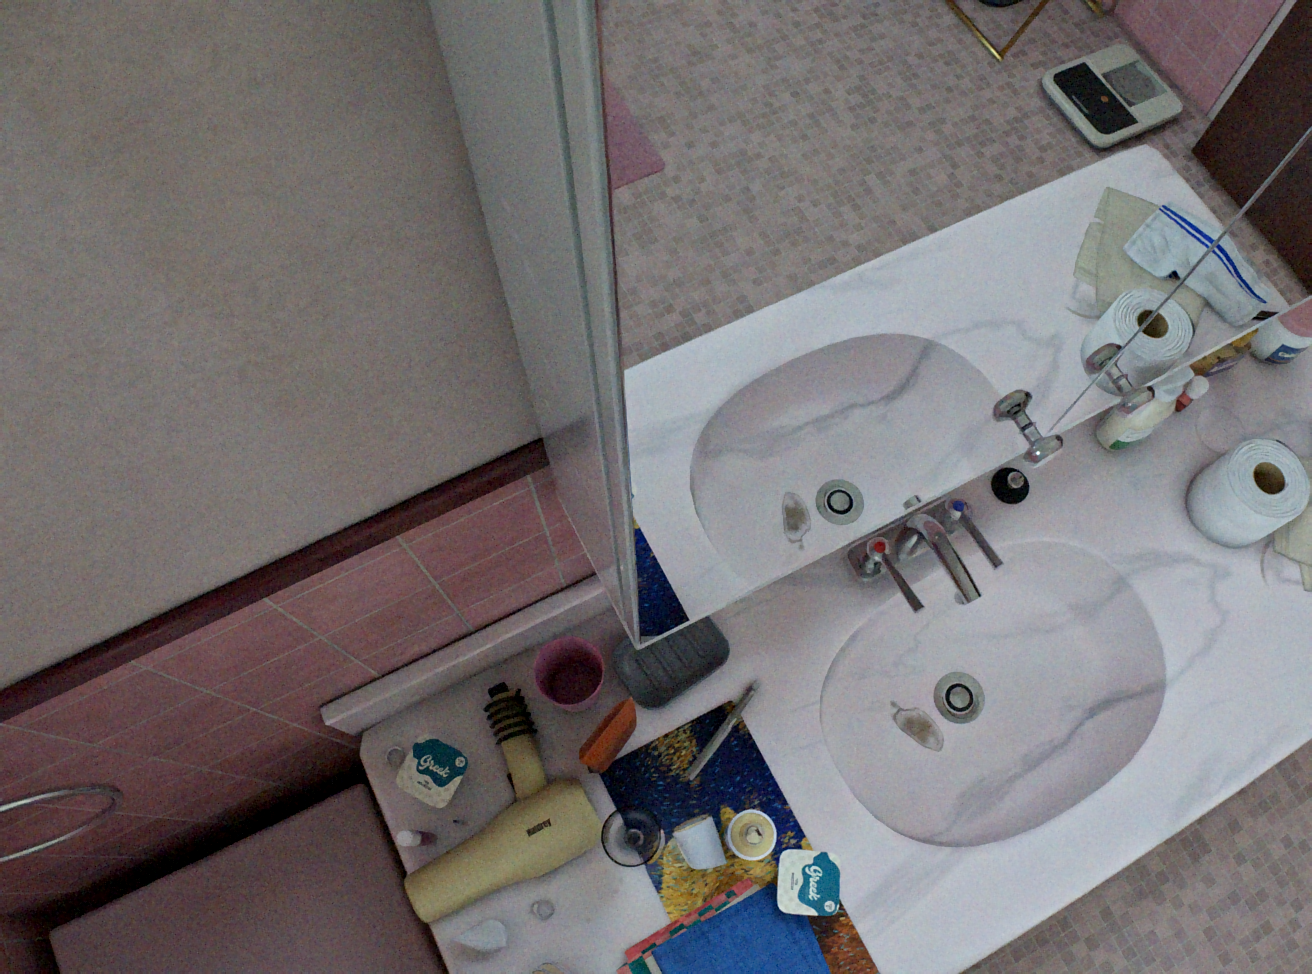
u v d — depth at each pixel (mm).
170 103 323
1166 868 1735
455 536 767
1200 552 1135
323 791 1351
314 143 371
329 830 1173
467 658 1008
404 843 911
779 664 1089
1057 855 1009
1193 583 1121
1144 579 1123
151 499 530
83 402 433
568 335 363
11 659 606
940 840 1080
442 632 968
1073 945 1689
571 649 1041
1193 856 1742
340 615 797
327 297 456
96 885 1217
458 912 992
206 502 561
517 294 449
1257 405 1209
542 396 548
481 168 379
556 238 299
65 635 615
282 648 799
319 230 415
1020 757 1182
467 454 671
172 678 742
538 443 700
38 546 513
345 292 459
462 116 365
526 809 964
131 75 306
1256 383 1221
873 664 1226
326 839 1169
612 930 986
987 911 989
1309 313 1156
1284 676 1077
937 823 1141
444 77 374
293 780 1212
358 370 521
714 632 1087
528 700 1075
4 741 691
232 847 1166
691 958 958
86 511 508
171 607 655
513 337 568
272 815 1334
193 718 842
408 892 941
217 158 354
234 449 528
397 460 630
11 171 313
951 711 1208
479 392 605
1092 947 1687
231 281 415
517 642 1047
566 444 542
